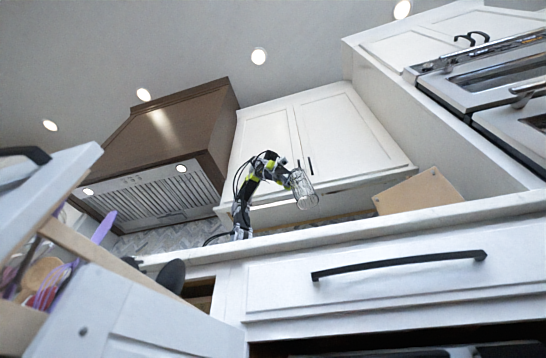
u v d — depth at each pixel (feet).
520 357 1.213
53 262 1.348
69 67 6.404
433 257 1.405
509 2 5.489
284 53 6.212
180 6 5.478
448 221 1.652
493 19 4.060
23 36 5.874
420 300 1.368
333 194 3.981
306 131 4.951
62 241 0.886
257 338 1.514
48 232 0.848
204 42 6.010
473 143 2.189
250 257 1.980
